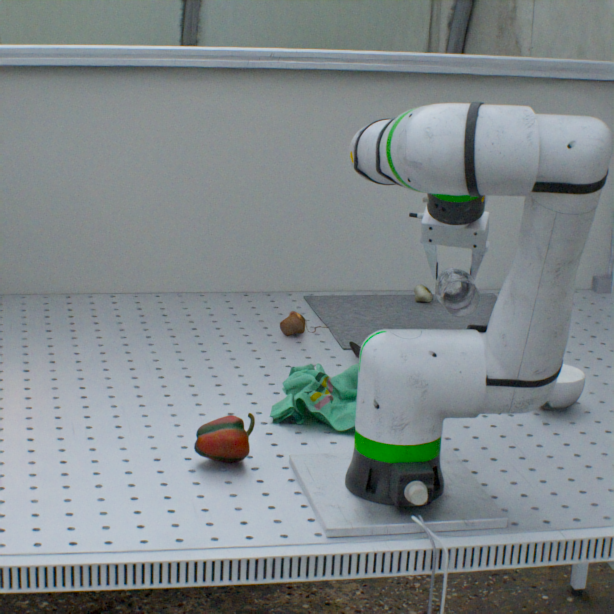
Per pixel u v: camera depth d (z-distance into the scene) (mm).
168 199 3171
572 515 2157
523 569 3803
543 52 5237
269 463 2303
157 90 3095
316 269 3292
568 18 4988
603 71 3268
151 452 2320
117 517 2072
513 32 5546
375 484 2147
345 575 2021
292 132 3187
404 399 2090
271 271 3270
